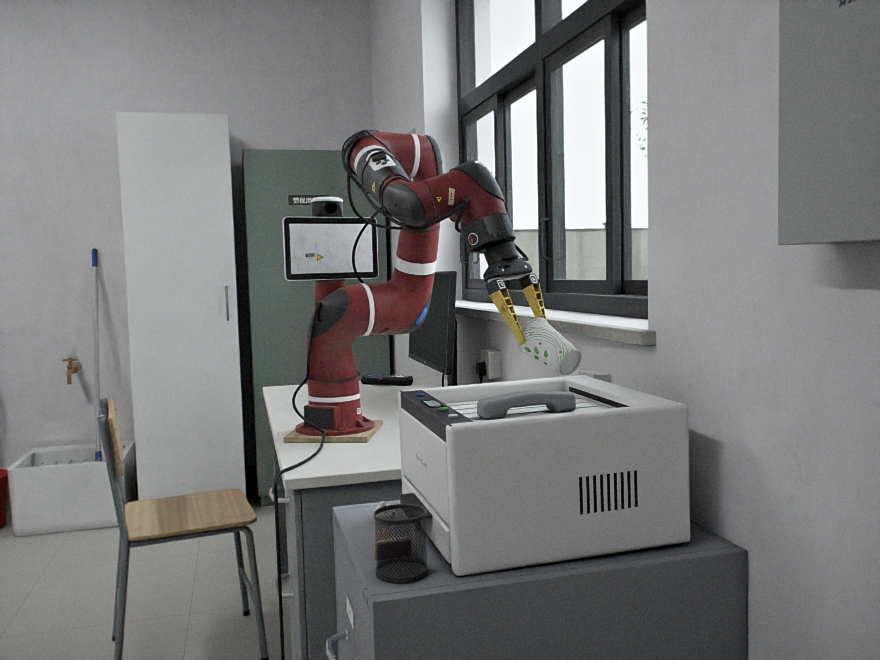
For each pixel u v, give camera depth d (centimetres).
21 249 392.9
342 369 198.3
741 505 126.9
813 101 96.1
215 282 370.5
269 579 298.7
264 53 417.2
